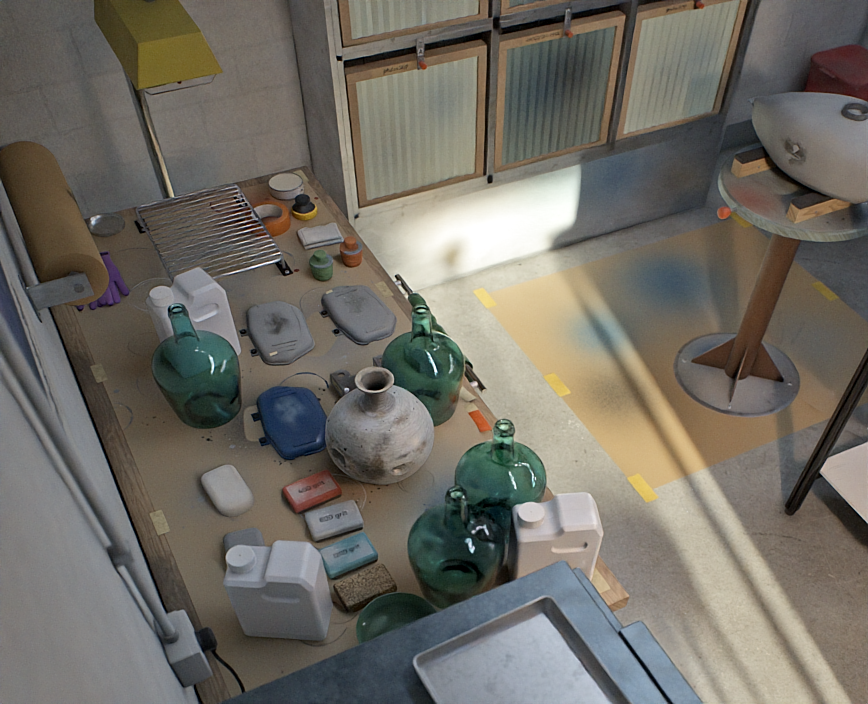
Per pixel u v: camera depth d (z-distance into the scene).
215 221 2.255
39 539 0.634
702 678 2.502
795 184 2.605
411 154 3.038
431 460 1.790
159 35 1.632
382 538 1.669
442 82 2.880
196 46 1.662
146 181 3.002
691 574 2.715
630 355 3.303
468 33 2.775
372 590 1.567
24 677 0.430
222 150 3.043
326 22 2.547
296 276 2.131
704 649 2.559
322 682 1.118
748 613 2.636
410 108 2.902
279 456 1.785
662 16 3.079
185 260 2.156
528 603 1.164
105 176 2.925
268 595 1.422
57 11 2.508
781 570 2.733
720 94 3.471
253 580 1.391
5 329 0.764
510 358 3.276
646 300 3.498
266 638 1.534
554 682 1.124
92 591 0.786
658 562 2.739
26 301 1.471
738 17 3.227
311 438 1.784
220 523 1.680
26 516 0.621
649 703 1.113
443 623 1.175
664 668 1.147
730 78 3.426
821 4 3.782
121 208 3.034
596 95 3.208
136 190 3.010
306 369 1.939
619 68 3.157
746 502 2.893
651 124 3.432
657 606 2.642
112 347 1.964
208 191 2.262
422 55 2.753
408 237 3.278
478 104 2.999
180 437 1.809
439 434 1.833
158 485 1.732
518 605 1.195
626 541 2.784
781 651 2.561
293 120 3.080
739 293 3.539
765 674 2.515
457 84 2.917
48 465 0.856
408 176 3.094
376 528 1.683
